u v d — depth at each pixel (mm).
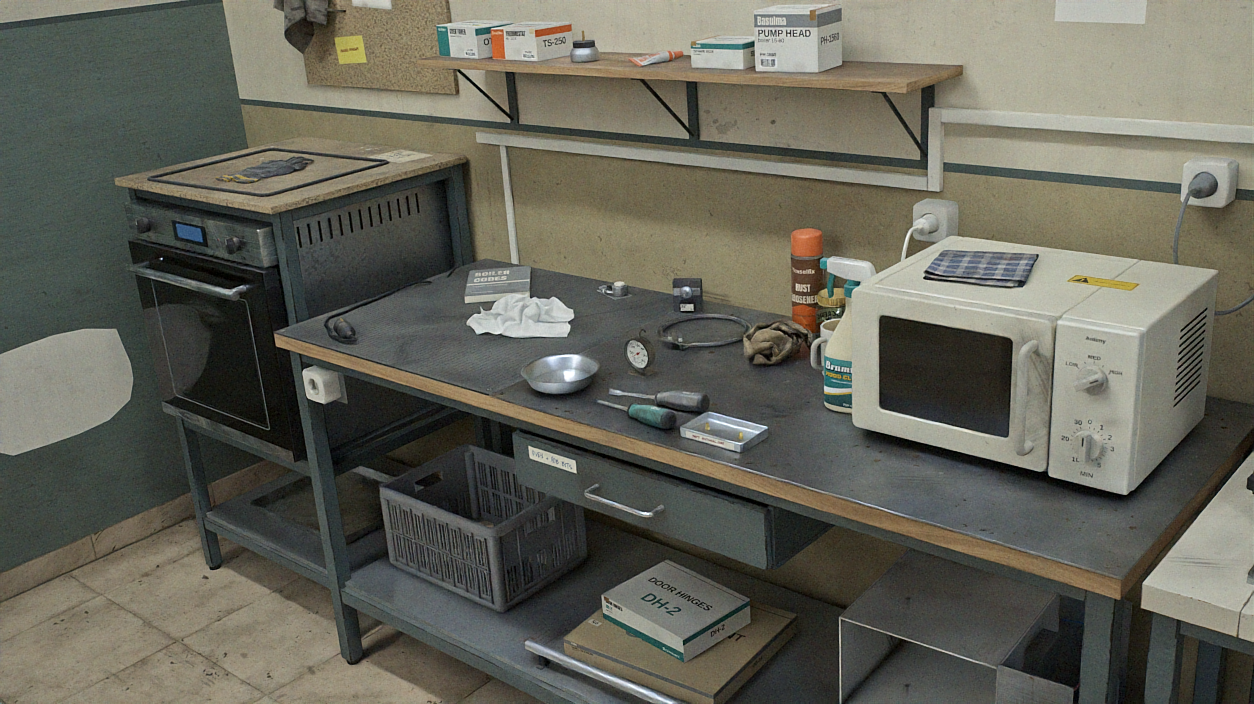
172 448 3832
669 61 2557
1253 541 1678
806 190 2553
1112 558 1661
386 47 3249
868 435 2075
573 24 2827
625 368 2439
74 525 3634
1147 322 1740
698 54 2431
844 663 2364
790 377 2338
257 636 3255
